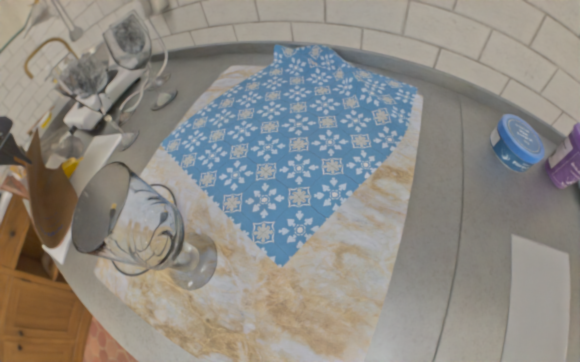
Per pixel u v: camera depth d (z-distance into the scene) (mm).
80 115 321
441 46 287
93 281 231
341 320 212
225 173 281
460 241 238
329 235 245
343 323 211
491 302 208
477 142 295
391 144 288
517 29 182
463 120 313
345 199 259
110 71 380
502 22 188
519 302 201
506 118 258
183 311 217
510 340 186
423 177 271
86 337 940
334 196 261
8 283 391
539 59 199
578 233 228
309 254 238
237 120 318
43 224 228
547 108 264
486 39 231
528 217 244
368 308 215
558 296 195
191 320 214
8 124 102
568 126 258
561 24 122
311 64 350
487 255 229
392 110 309
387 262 232
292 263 236
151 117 353
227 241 247
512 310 200
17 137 439
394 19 275
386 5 255
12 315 388
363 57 357
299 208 257
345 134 297
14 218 431
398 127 296
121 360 920
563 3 90
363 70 363
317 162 280
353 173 272
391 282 226
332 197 261
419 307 214
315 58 373
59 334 716
